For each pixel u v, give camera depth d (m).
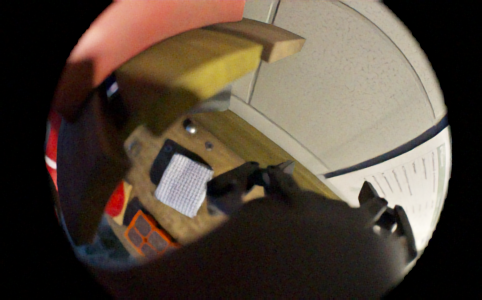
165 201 0.297
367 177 0.146
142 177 0.359
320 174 0.250
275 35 0.062
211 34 0.050
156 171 0.380
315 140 0.192
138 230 0.246
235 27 0.060
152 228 0.266
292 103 0.168
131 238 0.224
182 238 0.315
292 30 0.082
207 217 0.361
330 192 0.248
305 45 0.089
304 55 0.100
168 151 0.409
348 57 0.069
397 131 0.070
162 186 0.305
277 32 0.068
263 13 0.077
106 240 0.562
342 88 0.100
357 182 0.172
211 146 0.444
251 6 0.072
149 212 0.321
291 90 0.152
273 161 0.302
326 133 0.165
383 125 0.085
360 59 0.061
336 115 0.131
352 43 0.054
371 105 0.085
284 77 0.142
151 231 0.259
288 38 0.065
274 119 0.223
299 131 0.203
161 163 0.394
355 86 0.086
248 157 0.398
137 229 0.247
